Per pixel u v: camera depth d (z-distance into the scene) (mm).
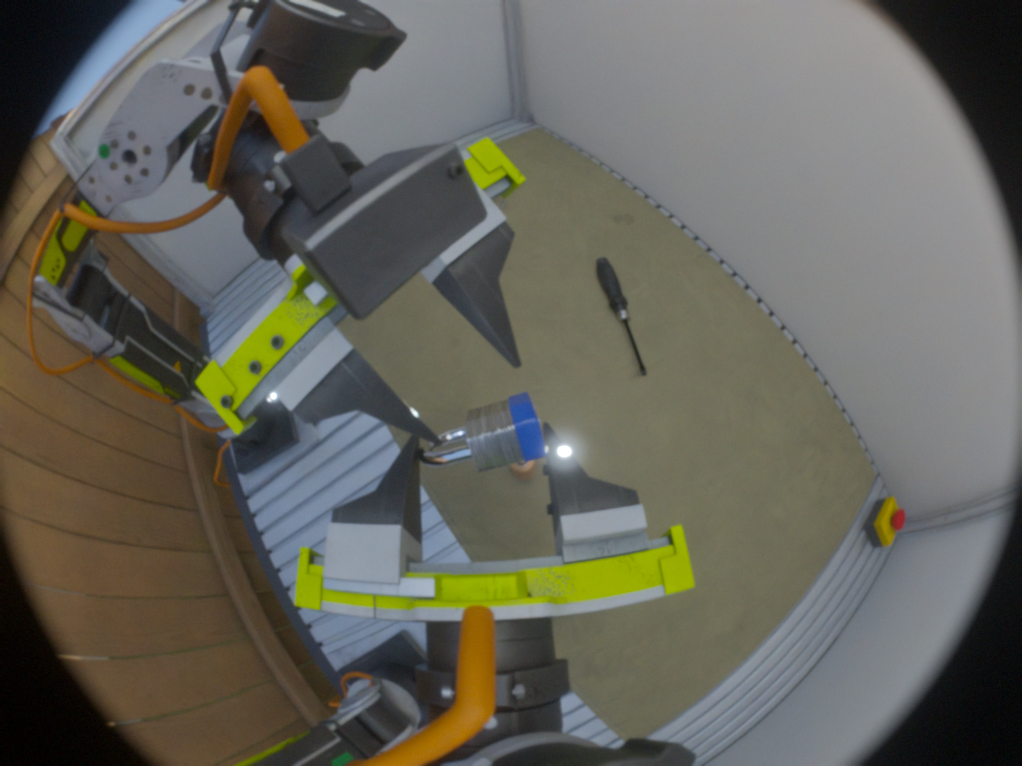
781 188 375
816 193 322
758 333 525
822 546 376
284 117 55
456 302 179
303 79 88
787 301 492
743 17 205
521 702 90
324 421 530
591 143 688
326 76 94
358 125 602
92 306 154
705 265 581
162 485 698
